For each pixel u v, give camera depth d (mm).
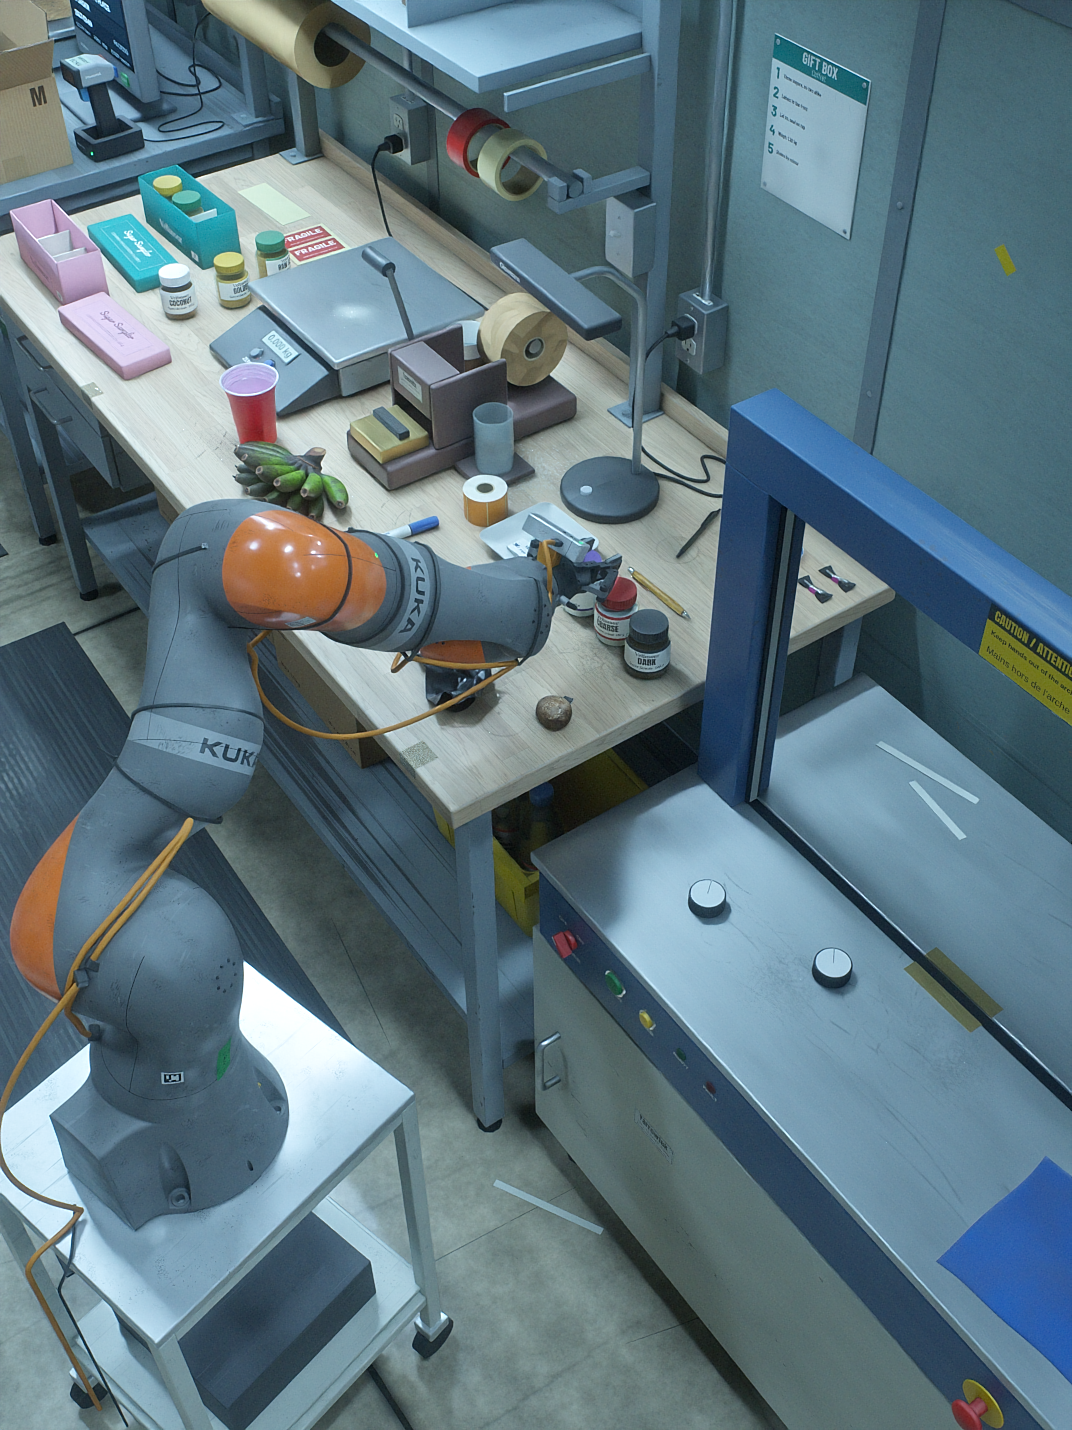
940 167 2023
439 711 1972
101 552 3519
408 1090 1951
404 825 2962
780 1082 1917
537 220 2878
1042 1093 1909
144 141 3424
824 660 2526
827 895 2122
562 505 2521
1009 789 2434
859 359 2309
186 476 2564
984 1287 1732
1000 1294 1726
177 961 1586
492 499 2450
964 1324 1703
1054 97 1830
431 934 2784
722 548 1972
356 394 2736
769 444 1801
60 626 3630
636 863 2157
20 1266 2081
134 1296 1757
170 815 1625
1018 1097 1905
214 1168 1813
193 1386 1841
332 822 2965
